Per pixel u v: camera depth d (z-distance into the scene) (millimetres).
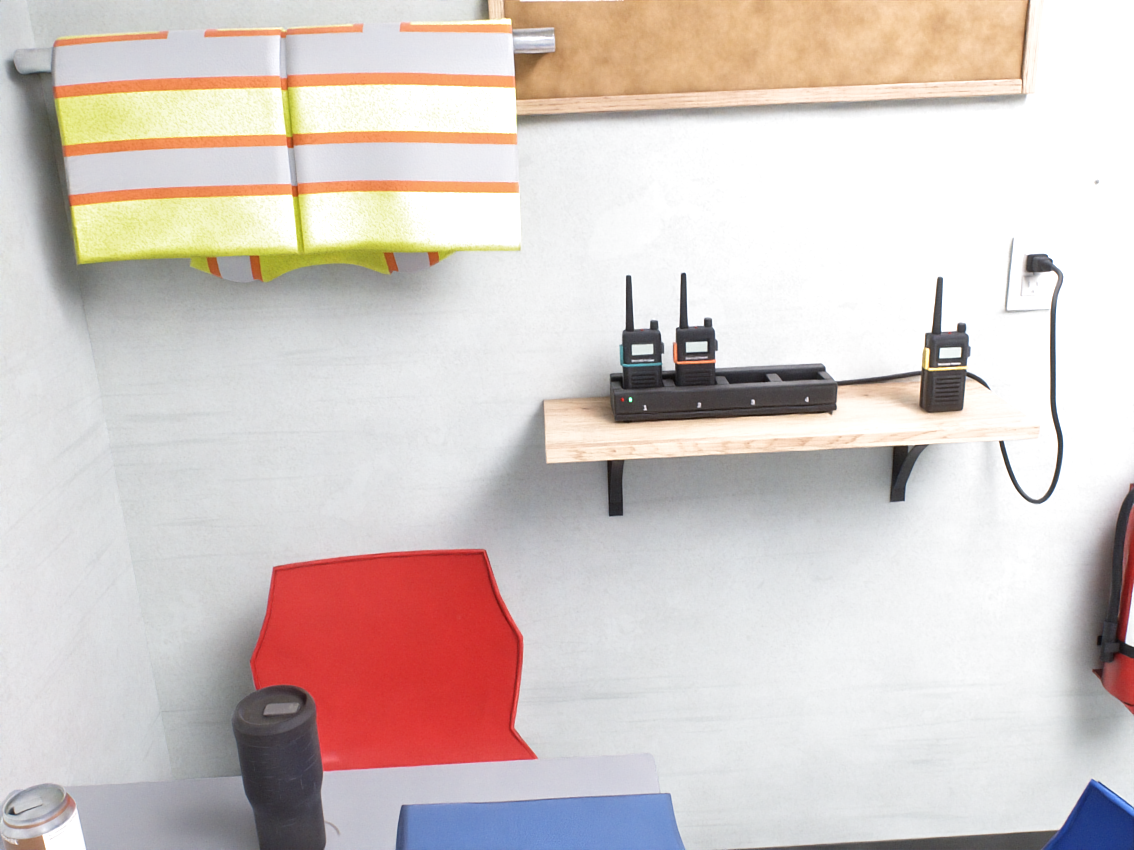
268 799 1041
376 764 1679
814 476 1755
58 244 1544
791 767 1935
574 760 1230
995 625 1858
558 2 1494
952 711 1911
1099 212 1635
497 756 1676
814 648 1859
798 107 1568
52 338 1510
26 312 1438
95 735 1586
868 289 1659
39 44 1500
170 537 1745
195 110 1398
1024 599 1844
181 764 1883
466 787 1191
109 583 1663
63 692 1490
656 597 1815
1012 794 1973
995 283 1664
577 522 1765
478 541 1769
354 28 1400
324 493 1731
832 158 1593
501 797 1172
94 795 1204
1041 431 1746
